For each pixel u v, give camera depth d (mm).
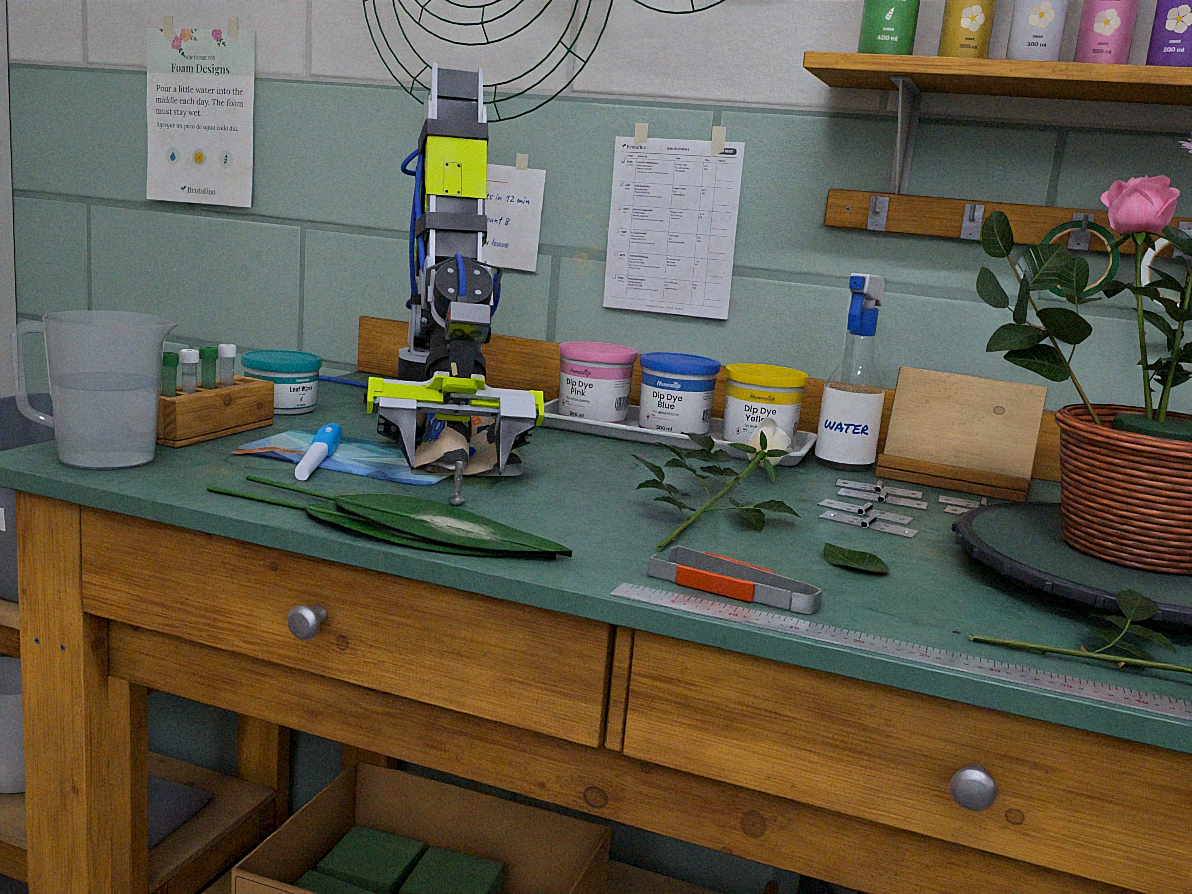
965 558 1089
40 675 1189
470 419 1312
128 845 1616
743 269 1568
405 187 1729
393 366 1771
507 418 1163
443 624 991
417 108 1698
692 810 985
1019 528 1093
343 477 1181
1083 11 1280
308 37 1743
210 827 1830
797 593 900
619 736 958
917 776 862
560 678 959
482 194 1285
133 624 1123
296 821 1489
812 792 895
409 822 1626
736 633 865
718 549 1050
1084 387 1437
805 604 900
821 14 1467
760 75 1509
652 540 1059
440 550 972
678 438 1438
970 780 816
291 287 1837
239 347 1899
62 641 1168
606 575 952
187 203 1881
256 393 1347
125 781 1594
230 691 1149
